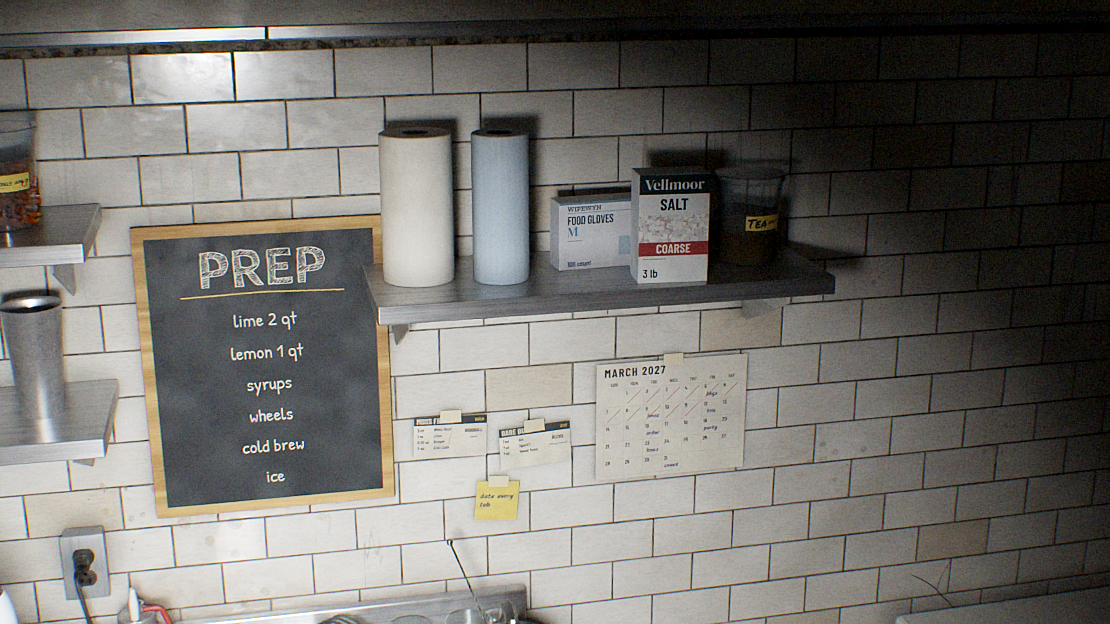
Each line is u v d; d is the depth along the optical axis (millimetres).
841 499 2508
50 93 1986
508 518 2353
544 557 2399
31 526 2169
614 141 2207
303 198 2121
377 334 2193
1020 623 2529
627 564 2443
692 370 2352
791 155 2289
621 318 2301
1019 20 2311
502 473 2333
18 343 1914
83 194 2039
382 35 2073
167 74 2017
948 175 2365
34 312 1899
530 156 2182
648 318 2312
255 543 2266
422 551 2341
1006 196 2404
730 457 2419
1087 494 2639
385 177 1988
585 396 2327
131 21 1984
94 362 2116
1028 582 2671
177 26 2001
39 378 1936
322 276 2144
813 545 2523
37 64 1970
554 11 2124
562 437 2332
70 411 1989
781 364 2397
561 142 2188
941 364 2474
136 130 2030
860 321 2412
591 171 2213
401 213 1987
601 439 2350
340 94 2085
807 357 2405
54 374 1950
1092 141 2413
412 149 1956
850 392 2446
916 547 2583
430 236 2000
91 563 2153
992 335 2481
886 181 2341
